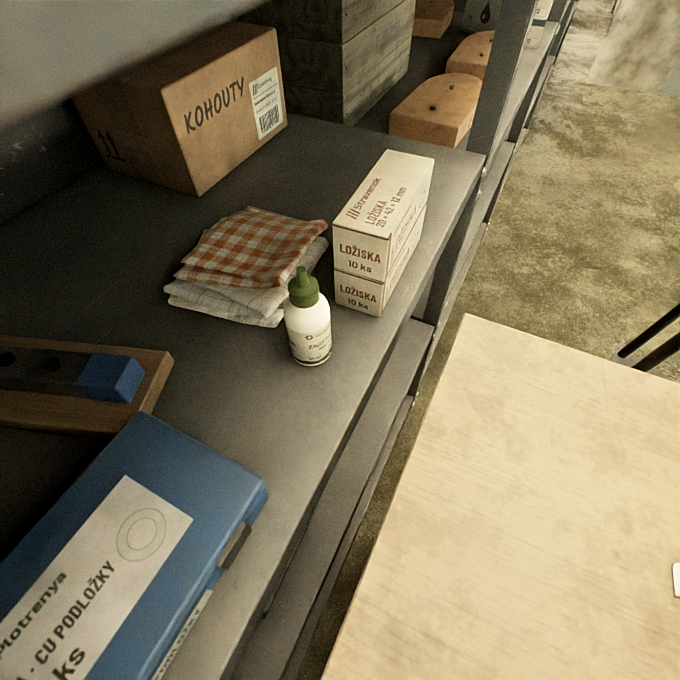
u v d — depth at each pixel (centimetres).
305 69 66.6
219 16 6.4
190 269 40.4
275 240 42.8
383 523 25.1
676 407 29.6
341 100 67.9
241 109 51.9
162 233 46.7
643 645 21.2
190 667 22.5
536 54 96.1
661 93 263.9
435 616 22.1
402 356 84.5
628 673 20.5
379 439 73.2
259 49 50.9
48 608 21.4
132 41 5.3
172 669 22.4
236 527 24.0
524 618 22.0
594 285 157.8
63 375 29.6
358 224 31.1
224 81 47.6
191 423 31.7
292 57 66.1
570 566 23.5
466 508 25.6
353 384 33.6
